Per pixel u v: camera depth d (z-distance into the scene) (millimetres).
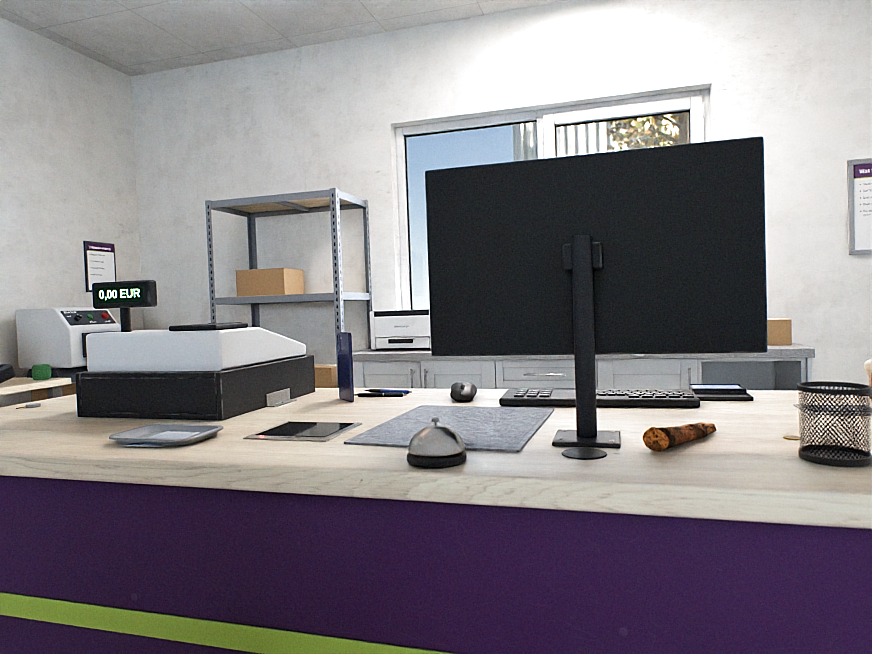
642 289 971
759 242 920
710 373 3202
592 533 777
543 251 1013
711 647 742
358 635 878
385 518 859
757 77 3102
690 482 720
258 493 917
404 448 943
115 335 1337
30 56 3481
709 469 771
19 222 3391
